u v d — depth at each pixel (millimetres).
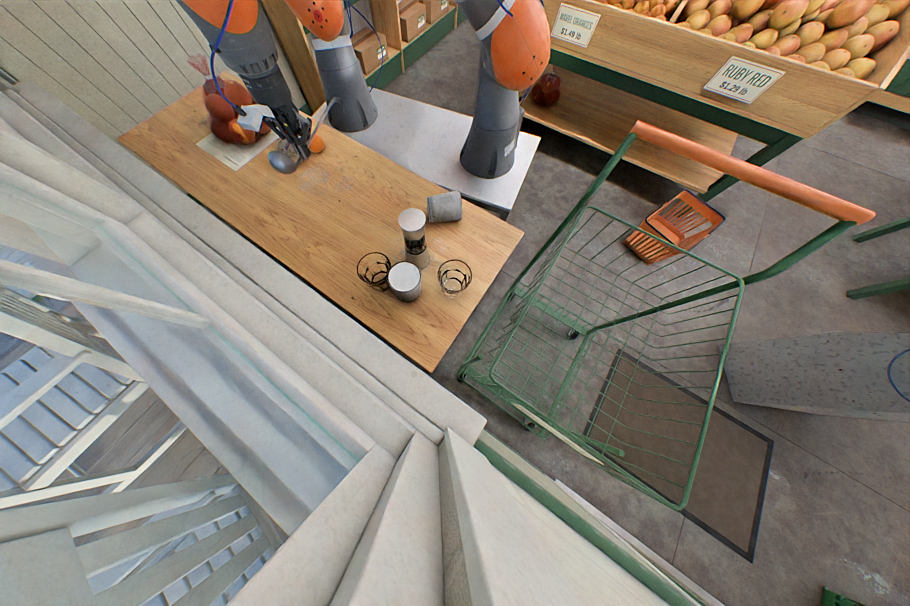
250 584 105
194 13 336
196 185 786
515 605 87
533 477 611
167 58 1269
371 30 1953
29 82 706
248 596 101
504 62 605
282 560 122
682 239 1578
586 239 1612
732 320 574
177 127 883
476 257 686
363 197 764
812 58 992
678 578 1021
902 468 1154
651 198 1728
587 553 299
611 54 1233
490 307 1451
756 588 1011
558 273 1526
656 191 1749
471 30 2503
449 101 2113
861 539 1064
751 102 1095
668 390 1277
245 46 375
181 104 928
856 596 1001
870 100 1917
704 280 1502
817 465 1161
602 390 1280
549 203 1718
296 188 778
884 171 1800
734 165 523
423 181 785
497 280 1512
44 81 1035
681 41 1079
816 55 985
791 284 1489
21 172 354
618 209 1696
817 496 1119
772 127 1138
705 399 1266
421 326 617
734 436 1201
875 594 1003
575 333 1299
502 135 821
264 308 424
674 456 1173
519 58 591
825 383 971
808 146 1895
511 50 580
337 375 372
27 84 703
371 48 1894
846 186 1753
